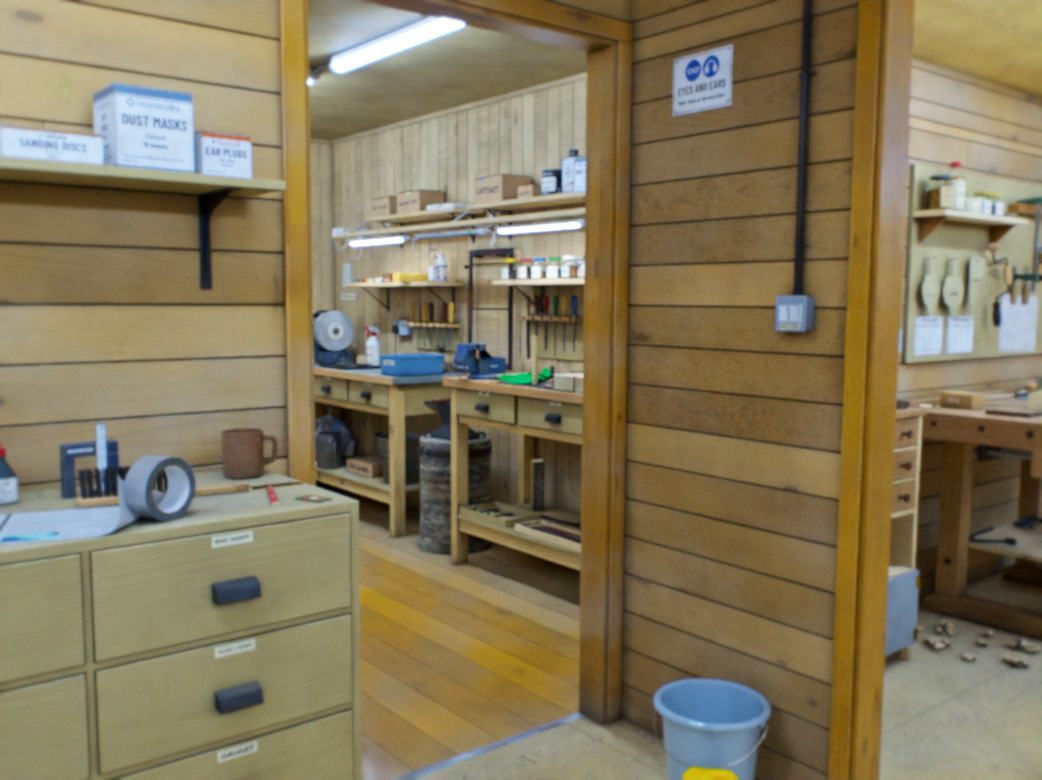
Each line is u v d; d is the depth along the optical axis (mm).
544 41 2625
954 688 3143
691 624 2652
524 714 2925
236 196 2009
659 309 2677
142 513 1552
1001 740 2772
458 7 2331
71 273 1834
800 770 2395
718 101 2471
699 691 2515
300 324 2124
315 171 6214
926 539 4006
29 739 1420
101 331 1877
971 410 3445
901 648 3317
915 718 2914
